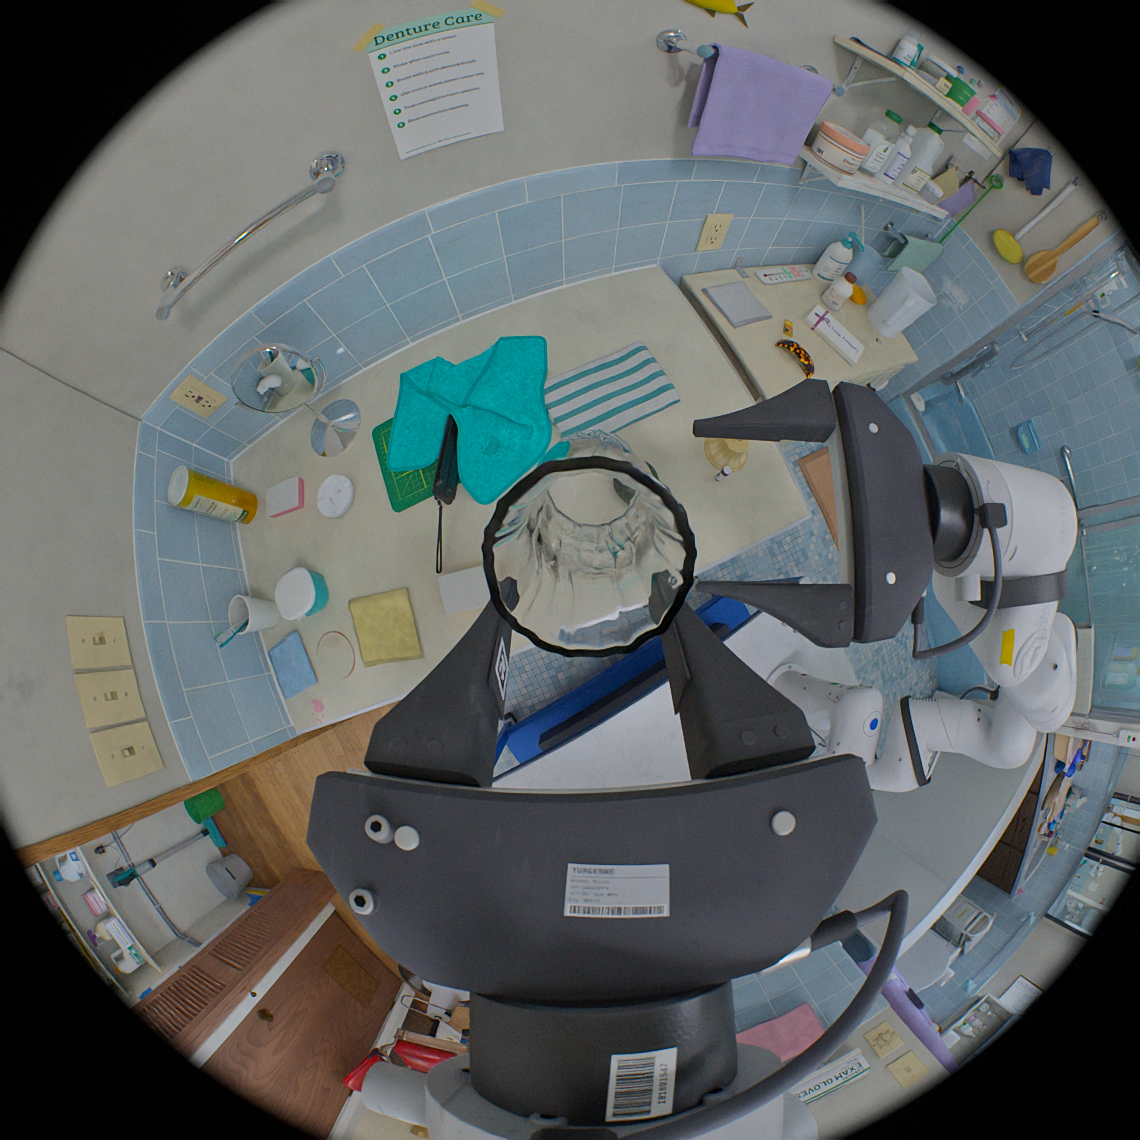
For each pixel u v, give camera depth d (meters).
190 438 0.482
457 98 0.205
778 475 0.637
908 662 1.449
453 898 0.053
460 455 0.593
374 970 1.116
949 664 1.321
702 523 0.626
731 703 0.097
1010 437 1.043
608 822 0.068
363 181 0.277
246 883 1.158
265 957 0.527
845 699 0.514
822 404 0.176
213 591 0.496
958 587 0.155
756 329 0.723
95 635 0.204
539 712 1.227
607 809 0.071
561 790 0.088
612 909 0.053
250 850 1.282
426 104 0.198
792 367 0.714
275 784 1.350
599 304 0.669
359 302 0.486
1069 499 0.100
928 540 0.148
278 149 0.154
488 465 0.627
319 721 0.583
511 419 0.616
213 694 0.412
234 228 0.217
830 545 1.501
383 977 1.119
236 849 1.273
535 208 0.449
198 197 0.132
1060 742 0.568
